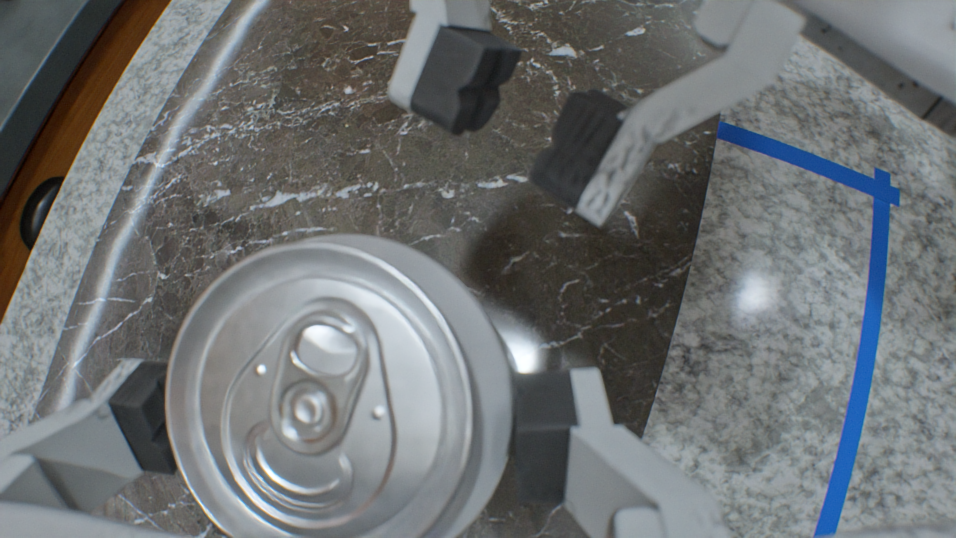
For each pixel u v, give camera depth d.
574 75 0.378
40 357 0.383
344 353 0.084
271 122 0.407
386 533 0.080
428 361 0.083
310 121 0.400
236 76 0.430
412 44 0.086
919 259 0.301
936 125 0.068
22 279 0.413
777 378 0.298
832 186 0.326
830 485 0.272
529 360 0.324
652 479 0.063
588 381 0.086
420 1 0.082
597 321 0.325
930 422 0.270
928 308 0.290
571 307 0.330
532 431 0.077
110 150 0.437
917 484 0.261
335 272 0.089
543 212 0.350
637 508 0.059
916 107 0.069
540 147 0.365
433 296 0.088
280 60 0.426
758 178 0.337
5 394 0.379
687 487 0.061
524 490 0.083
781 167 0.336
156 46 0.470
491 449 0.086
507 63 0.093
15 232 0.490
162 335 0.367
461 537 0.299
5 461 0.064
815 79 0.352
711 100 0.068
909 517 0.256
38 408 0.368
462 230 0.355
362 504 0.080
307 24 0.435
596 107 0.077
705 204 0.337
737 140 0.346
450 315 0.088
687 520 0.056
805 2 0.053
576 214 0.347
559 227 0.346
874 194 0.319
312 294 0.086
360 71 0.408
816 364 0.296
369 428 0.082
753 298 0.315
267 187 0.389
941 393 0.273
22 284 0.411
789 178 0.333
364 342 0.083
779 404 0.293
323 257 0.086
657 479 0.063
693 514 0.057
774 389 0.296
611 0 0.396
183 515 0.324
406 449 0.080
